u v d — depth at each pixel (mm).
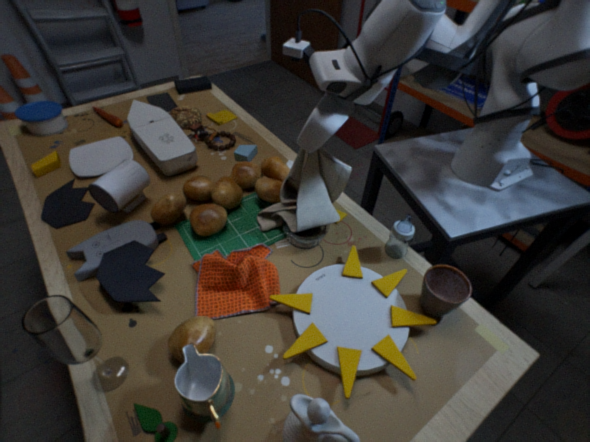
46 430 1207
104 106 1195
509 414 1276
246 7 4555
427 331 660
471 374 606
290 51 590
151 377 585
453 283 673
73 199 867
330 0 2475
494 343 647
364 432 539
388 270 755
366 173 2229
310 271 746
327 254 780
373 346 598
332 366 585
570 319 1553
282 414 553
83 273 699
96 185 744
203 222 765
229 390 532
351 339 613
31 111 1045
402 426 546
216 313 667
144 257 714
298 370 602
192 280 721
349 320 638
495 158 877
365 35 512
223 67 3255
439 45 546
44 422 1222
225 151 1038
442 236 830
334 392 579
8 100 1995
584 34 643
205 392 564
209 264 709
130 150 1004
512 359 627
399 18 470
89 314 661
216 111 1196
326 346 603
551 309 1583
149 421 533
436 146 1057
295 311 647
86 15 2158
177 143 939
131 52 2633
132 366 597
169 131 978
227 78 3100
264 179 843
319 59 546
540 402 1312
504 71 784
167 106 1185
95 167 952
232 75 3145
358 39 534
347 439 423
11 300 1529
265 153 1039
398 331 626
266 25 3307
